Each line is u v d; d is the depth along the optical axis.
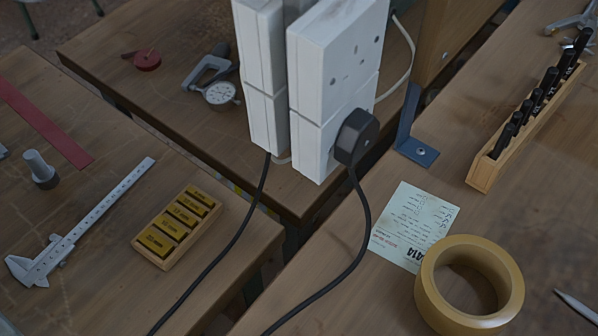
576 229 0.641
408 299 0.595
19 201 0.773
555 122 0.732
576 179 0.680
